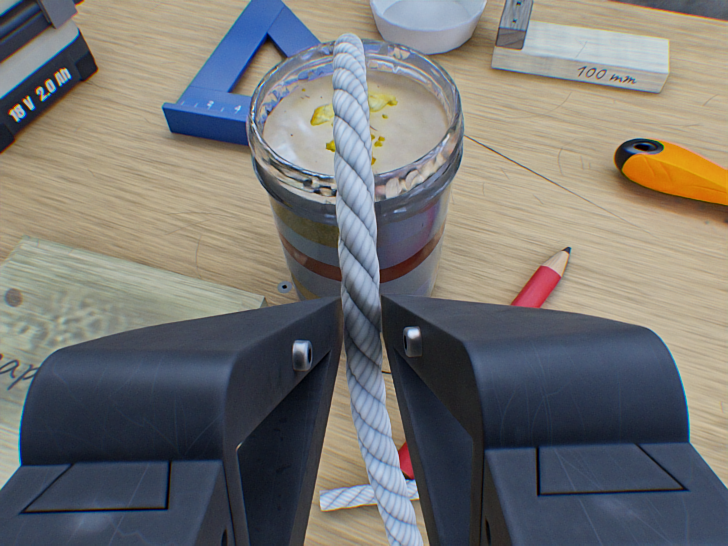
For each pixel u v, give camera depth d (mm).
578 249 332
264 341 67
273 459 92
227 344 62
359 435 130
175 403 54
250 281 326
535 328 63
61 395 54
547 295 309
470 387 56
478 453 55
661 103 399
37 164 383
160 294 297
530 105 402
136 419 53
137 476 52
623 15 457
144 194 366
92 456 53
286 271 330
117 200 364
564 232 339
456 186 362
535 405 53
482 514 56
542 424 53
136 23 470
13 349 282
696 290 315
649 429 53
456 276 324
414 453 97
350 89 128
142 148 389
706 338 298
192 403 53
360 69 135
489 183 362
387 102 243
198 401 54
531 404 53
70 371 56
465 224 345
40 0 373
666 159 334
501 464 51
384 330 128
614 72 400
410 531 141
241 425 59
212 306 292
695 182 332
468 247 335
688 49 431
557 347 56
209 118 375
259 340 65
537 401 53
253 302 296
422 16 460
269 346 69
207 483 51
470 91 412
